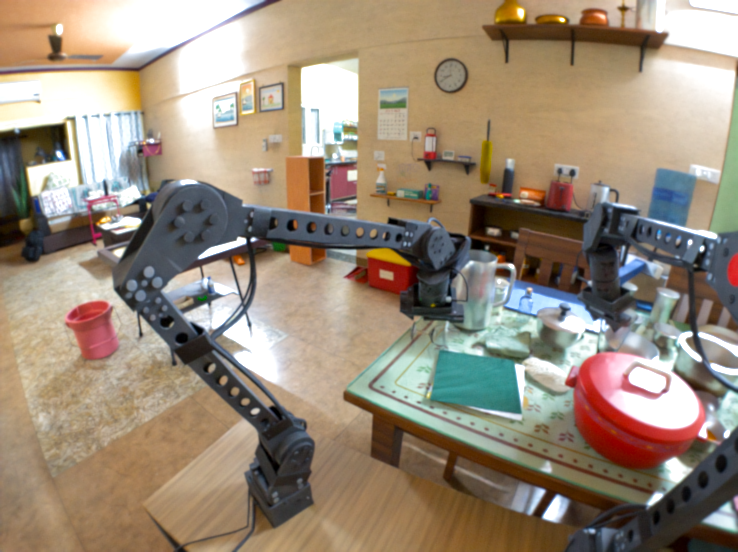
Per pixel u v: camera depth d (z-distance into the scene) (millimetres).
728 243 189
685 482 208
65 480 1051
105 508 987
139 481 1134
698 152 1569
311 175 3440
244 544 474
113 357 1899
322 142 6856
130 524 953
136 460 1227
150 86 4887
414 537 499
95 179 4885
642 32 1348
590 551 297
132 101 5093
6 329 2067
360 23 2598
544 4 1788
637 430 399
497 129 2335
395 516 539
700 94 1436
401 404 634
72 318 1844
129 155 5052
